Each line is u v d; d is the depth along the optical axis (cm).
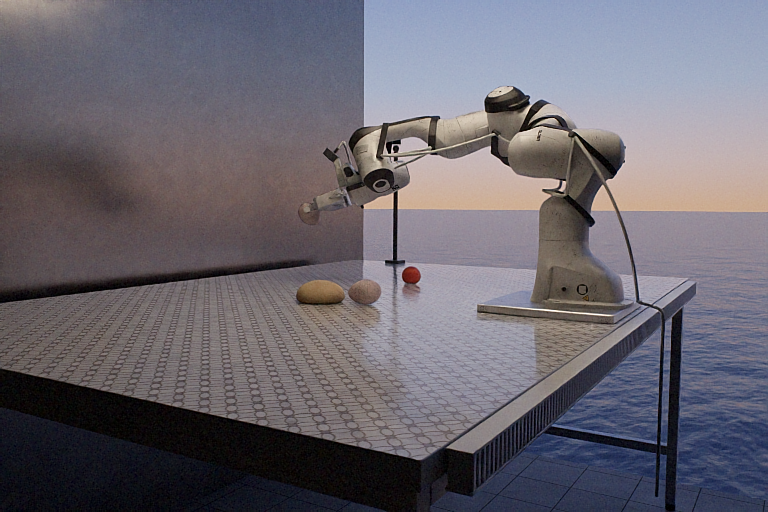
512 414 78.9
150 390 87.0
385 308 156.4
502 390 88.0
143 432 84.9
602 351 113.2
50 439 187.6
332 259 296.6
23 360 103.1
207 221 233.5
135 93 206.3
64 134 187.2
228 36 238.0
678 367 224.4
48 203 184.1
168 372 96.3
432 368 99.6
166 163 217.4
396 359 105.2
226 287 193.5
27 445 182.1
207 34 229.8
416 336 123.5
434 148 190.0
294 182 272.2
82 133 191.8
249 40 247.0
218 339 119.8
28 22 177.3
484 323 137.4
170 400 82.7
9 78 173.7
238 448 76.9
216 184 236.3
